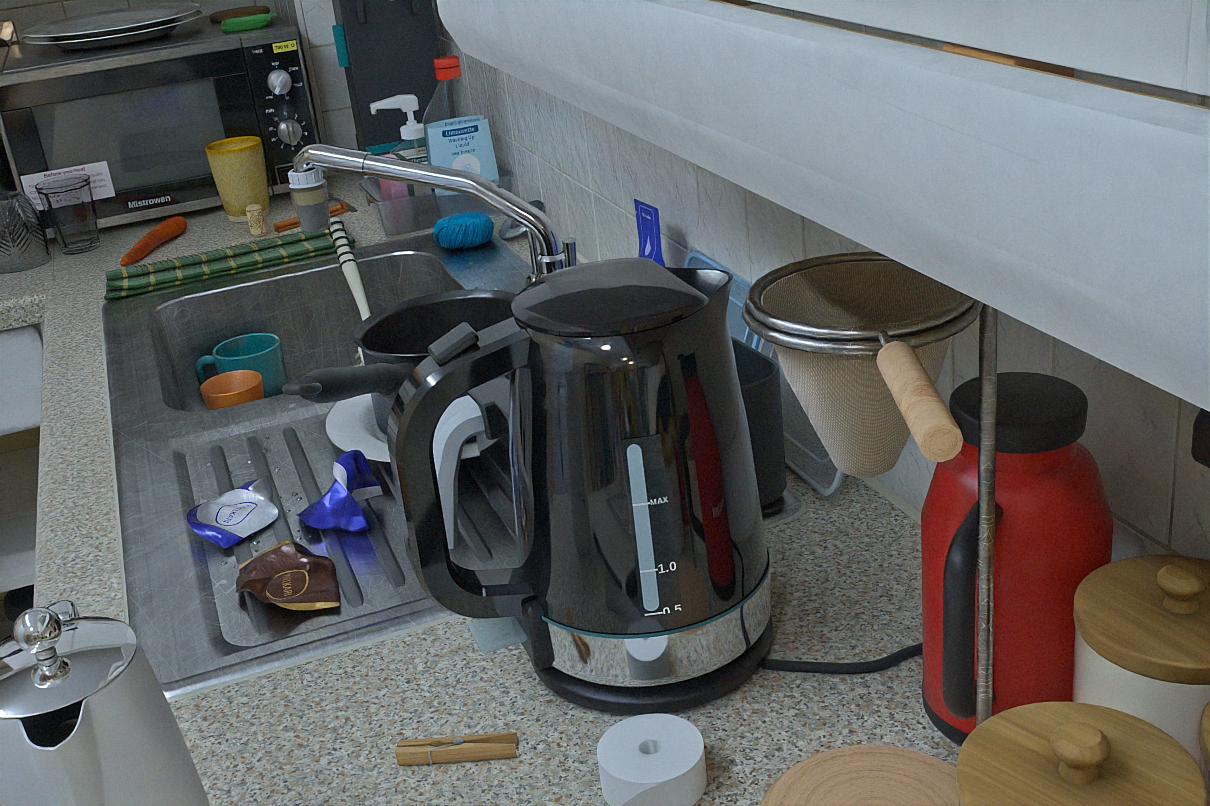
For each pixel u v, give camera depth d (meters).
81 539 1.112
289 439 1.256
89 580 1.048
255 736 0.843
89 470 1.235
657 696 0.811
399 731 0.832
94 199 1.956
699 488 0.768
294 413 1.303
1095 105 0.273
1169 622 0.637
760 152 0.415
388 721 0.843
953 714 0.703
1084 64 0.290
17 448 2.364
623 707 0.813
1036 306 0.310
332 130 2.159
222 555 1.069
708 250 1.259
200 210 2.063
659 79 0.476
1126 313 0.274
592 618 0.792
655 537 0.767
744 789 0.751
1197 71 0.260
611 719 0.820
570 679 0.833
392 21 1.958
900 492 1.017
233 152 1.921
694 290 0.766
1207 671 0.607
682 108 0.463
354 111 2.049
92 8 2.198
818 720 0.798
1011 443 0.681
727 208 1.195
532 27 0.603
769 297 0.608
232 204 1.959
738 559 0.800
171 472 1.207
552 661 0.829
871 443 0.592
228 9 2.184
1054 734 0.548
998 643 0.714
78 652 0.589
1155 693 0.621
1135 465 0.750
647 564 0.772
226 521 1.115
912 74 0.326
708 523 0.778
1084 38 0.288
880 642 0.862
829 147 0.371
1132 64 0.276
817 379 0.574
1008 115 0.293
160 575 1.038
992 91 0.298
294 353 1.735
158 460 1.233
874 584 0.924
